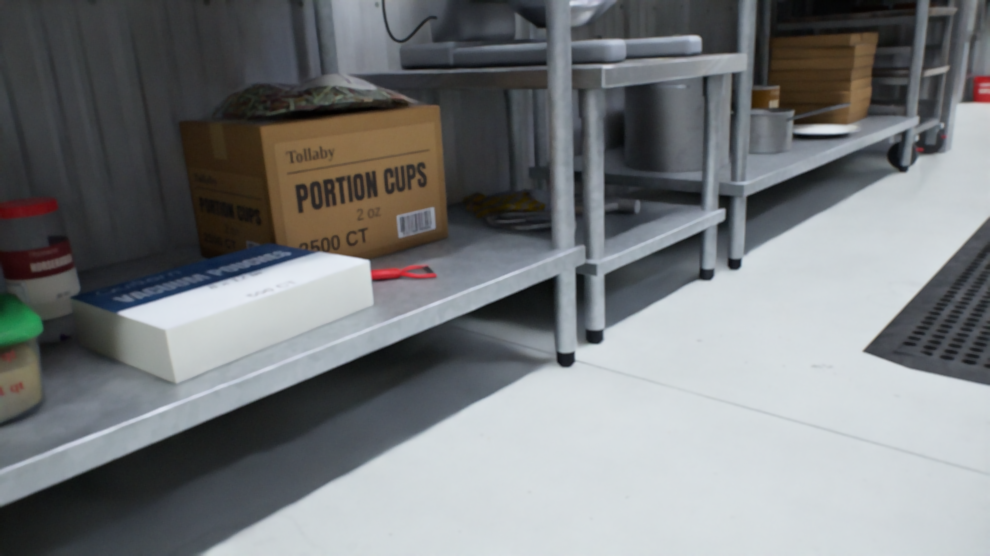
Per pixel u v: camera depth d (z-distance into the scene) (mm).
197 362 886
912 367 1360
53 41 1333
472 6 1782
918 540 904
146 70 1462
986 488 998
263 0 1622
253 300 937
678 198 2946
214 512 1034
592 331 1534
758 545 909
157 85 1483
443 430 1226
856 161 3581
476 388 1373
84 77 1377
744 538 923
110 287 1021
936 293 1715
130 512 1044
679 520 965
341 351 984
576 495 1030
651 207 1935
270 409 1332
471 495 1042
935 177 3098
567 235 1358
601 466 1098
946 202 2645
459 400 1329
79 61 1367
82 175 1405
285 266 1081
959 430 1145
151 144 1481
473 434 1209
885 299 1720
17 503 1080
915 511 958
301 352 945
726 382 1346
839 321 1603
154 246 1522
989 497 979
